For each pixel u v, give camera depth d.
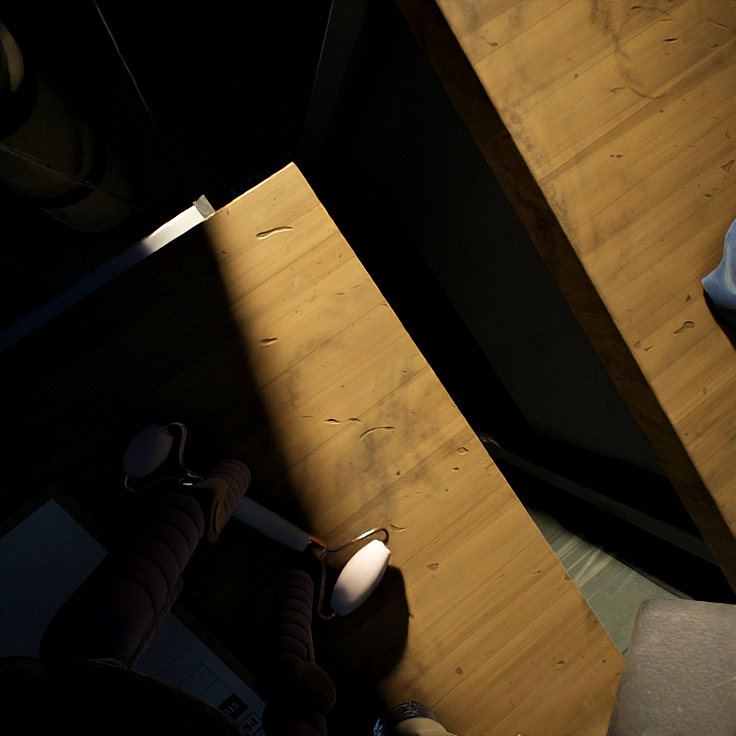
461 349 1.076
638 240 0.323
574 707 0.287
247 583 0.237
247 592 0.237
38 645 0.215
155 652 0.227
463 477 0.257
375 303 0.237
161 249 0.214
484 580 0.266
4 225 0.858
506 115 0.295
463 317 0.727
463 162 0.479
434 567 0.258
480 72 0.289
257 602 0.239
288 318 0.229
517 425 1.040
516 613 0.272
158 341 0.217
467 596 0.264
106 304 0.211
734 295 0.323
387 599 0.254
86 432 0.214
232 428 0.228
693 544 0.489
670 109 0.319
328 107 0.564
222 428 0.227
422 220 0.637
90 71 0.865
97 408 0.214
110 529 0.220
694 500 0.383
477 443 0.257
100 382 0.213
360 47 0.449
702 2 0.317
